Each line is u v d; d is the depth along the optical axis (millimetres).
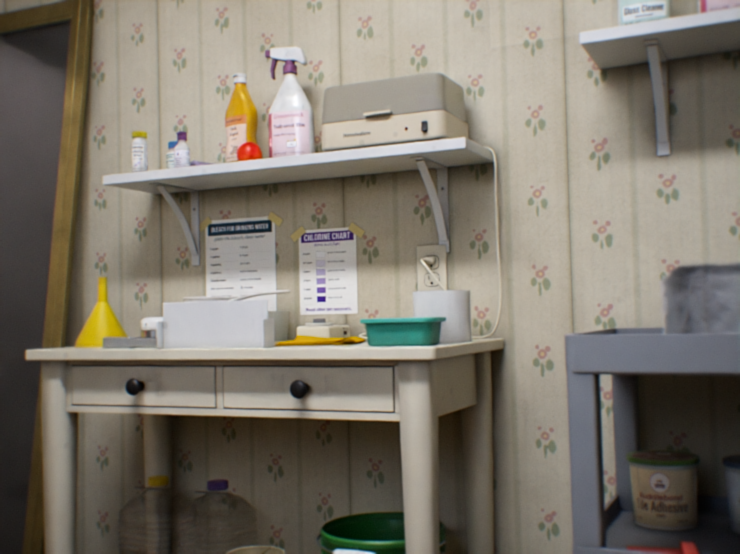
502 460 1907
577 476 1355
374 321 1598
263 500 2147
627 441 1713
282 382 1682
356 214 2067
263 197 2172
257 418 2161
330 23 2110
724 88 1747
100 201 2381
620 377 1722
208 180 2091
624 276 1814
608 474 1815
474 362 1845
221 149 2227
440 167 1962
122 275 2343
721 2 1624
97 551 2348
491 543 1860
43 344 2266
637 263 1804
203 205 2244
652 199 1796
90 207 2394
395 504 2005
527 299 1895
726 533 1532
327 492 2077
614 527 1585
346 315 2070
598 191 1840
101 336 1961
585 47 1686
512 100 1921
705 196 1755
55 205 2325
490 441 1873
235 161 2066
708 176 1754
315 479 2091
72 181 2314
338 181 2089
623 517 1659
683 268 1386
